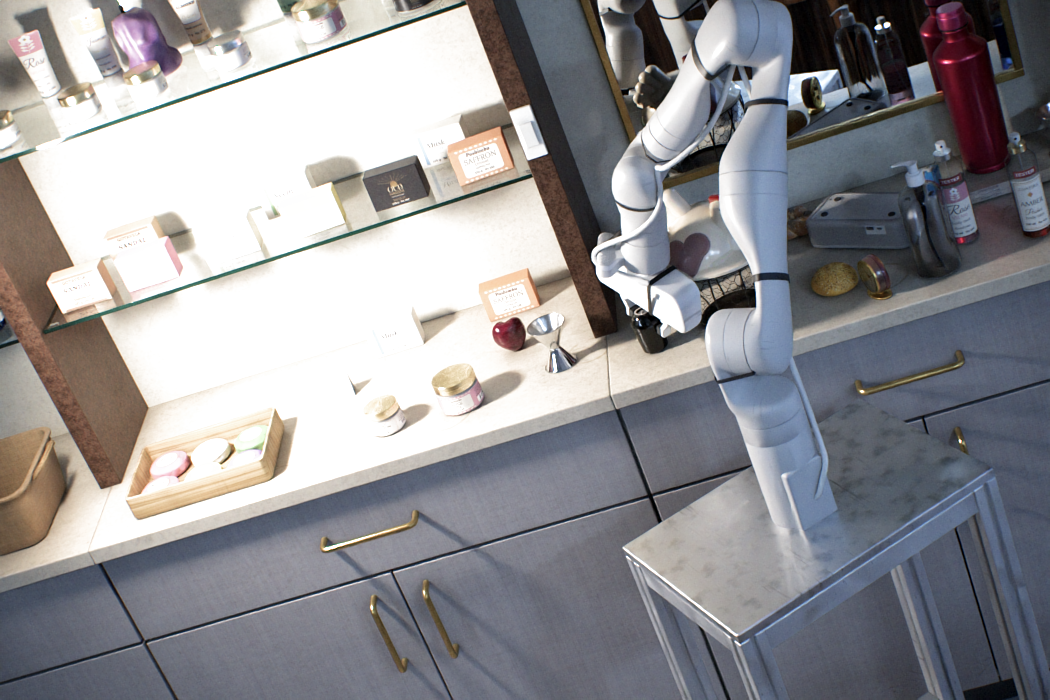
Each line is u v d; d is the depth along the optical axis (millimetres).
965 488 2580
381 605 3141
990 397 2949
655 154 2706
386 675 3212
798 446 2569
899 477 2648
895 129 3192
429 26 3108
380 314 3368
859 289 2940
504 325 3126
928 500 2580
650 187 2740
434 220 3278
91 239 3299
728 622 2502
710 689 2838
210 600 3138
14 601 3140
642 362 2978
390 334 3288
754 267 2495
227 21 3106
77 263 3321
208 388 3443
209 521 3044
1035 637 2728
